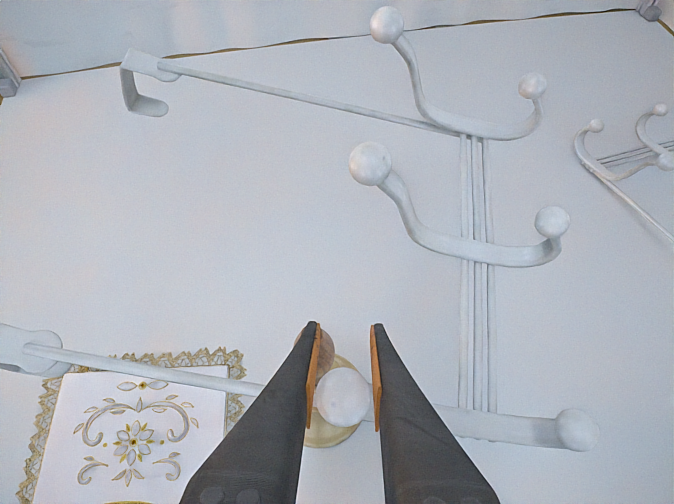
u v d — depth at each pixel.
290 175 0.509
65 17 0.558
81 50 0.600
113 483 0.330
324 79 0.608
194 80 0.607
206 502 0.077
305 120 0.561
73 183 0.502
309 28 0.650
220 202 0.487
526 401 0.368
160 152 0.529
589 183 0.504
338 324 0.407
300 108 0.574
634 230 0.468
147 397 0.366
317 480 0.335
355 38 0.664
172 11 0.587
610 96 0.593
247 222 0.471
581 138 0.515
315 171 0.512
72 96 0.589
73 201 0.487
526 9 0.686
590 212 0.481
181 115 0.566
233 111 0.571
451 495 0.080
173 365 0.383
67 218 0.474
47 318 0.409
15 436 0.350
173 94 0.590
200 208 0.482
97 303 0.418
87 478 0.330
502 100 0.585
